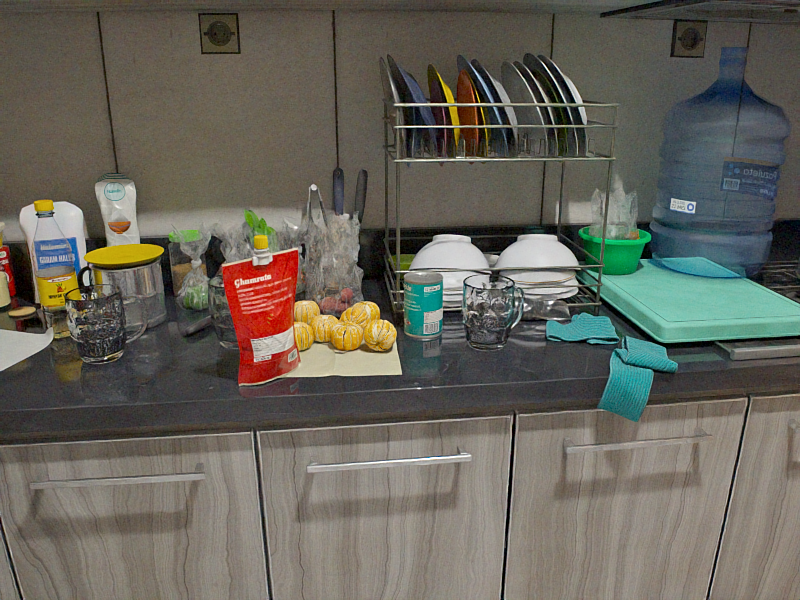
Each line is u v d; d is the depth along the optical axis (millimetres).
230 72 1435
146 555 1100
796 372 1124
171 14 1381
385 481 1111
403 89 1395
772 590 1323
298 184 1534
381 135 1522
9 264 1448
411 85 1237
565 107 1330
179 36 1398
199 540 1103
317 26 1427
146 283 1255
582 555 1221
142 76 1414
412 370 1101
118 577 1107
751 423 1173
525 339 1229
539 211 1631
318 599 1176
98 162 1460
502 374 1086
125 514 1069
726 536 1255
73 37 1370
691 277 1454
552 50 1508
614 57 1530
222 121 1466
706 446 1176
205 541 1105
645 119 1589
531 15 1476
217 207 1527
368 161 1538
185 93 1437
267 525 1110
